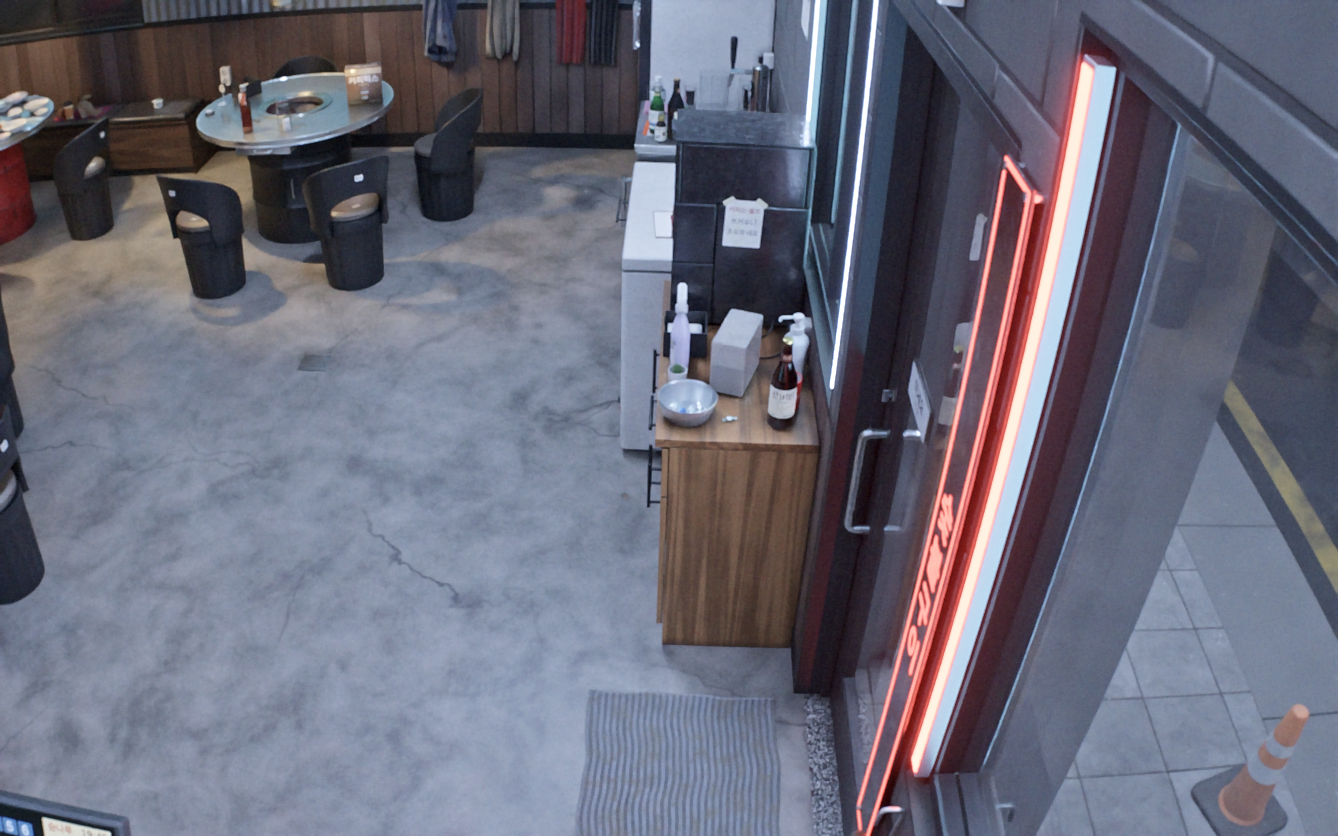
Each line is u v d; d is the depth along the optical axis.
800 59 3.685
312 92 5.617
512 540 3.784
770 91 4.904
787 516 3.088
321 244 5.128
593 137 6.744
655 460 4.181
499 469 4.106
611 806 2.889
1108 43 0.946
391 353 4.753
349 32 6.338
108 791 2.778
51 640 3.239
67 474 3.968
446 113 5.841
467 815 2.844
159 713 3.043
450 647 3.360
